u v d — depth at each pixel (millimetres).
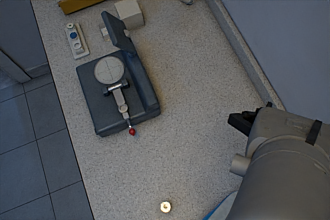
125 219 829
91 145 911
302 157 249
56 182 1752
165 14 1055
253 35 846
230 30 941
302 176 220
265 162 250
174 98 942
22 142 1856
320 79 623
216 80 951
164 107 934
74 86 987
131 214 832
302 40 630
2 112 1940
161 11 1061
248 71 929
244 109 909
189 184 847
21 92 1980
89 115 946
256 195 203
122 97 878
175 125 911
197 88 947
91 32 1055
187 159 872
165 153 883
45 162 1799
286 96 797
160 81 966
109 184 866
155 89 958
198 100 932
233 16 930
